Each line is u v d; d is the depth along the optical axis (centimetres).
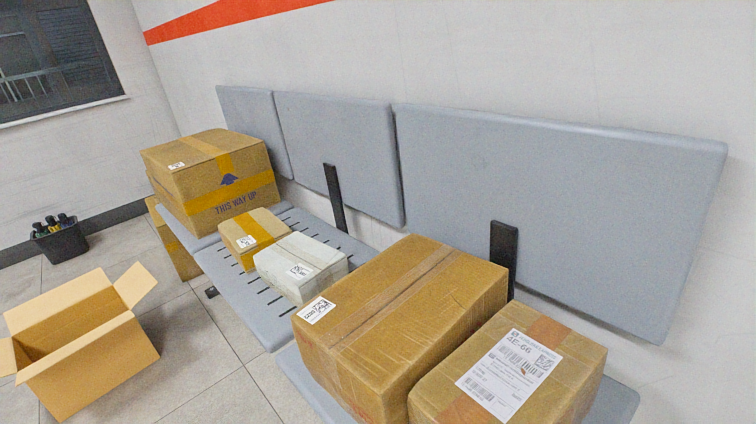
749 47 34.5
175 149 126.2
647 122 44.1
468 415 42.1
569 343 48.8
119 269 190.5
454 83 63.8
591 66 46.4
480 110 62.0
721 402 50.0
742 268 42.2
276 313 79.7
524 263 62.5
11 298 179.3
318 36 88.0
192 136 139.7
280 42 102.4
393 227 96.8
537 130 51.1
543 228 56.9
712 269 44.8
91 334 109.7
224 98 143.0
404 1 64.6
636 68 42.7
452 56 61.8
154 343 138.7
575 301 57.6
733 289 43.8
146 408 113.4
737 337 45.4
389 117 75.4
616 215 47.4
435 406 43.7
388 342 51.0
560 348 48.4
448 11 58.9
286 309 80.4
